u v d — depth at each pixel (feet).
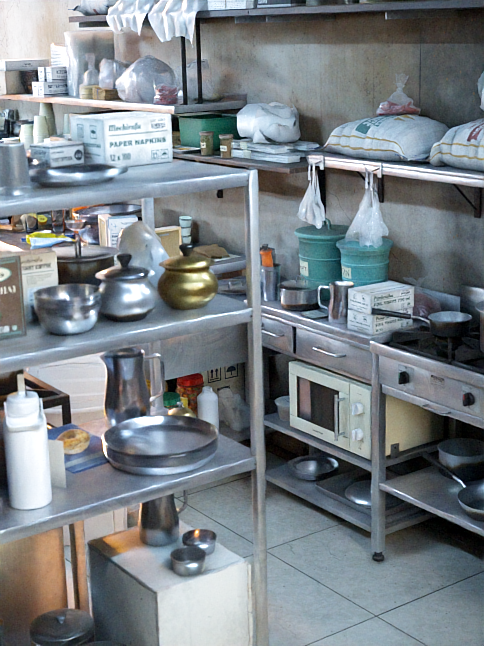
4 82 19.208
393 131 12.471
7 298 7.777
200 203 17.432
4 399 9.837
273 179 15.808
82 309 7.753
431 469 13.225
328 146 13.336
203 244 17.491
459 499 12.088
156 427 9.169
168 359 14.124
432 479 12.938
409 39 13.206
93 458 8.825
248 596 9.184
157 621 8.700
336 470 14.582
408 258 13.843
